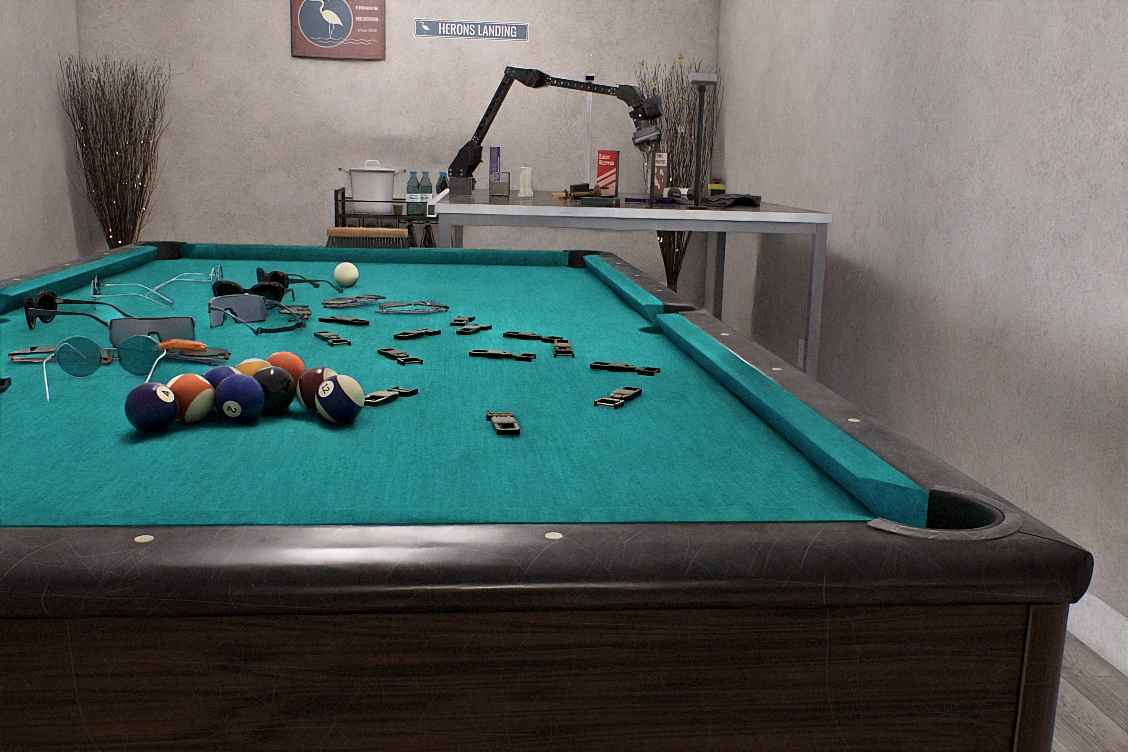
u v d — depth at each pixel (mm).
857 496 1039
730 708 803
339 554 762
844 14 4128
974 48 3093
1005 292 2908
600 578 763
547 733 792
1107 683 2319
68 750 756
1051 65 2693
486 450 1184
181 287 2464
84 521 806
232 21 5813
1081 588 824
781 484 1091
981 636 813
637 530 824
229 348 1737
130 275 2660
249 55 5855
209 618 748
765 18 5177
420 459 1142
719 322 1910
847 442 1103
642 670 790
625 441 1239
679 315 1969
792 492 1066
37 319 1962
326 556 759
